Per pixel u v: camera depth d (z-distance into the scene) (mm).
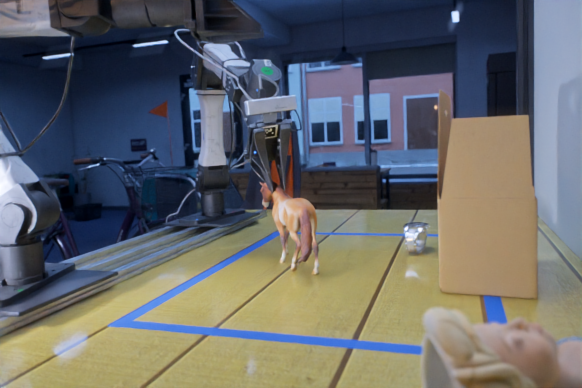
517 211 653
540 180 1228
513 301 654
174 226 1267
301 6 6368
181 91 8209
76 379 493
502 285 669
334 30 7220
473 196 672
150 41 6497
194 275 861
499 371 311
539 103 1224
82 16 668
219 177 1284
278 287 767
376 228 1210
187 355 537
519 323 347
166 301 725
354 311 646
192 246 1068
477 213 672
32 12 680
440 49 6814
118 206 8905
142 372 502
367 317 622
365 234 1142
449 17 6664
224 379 478
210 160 1266
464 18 6601
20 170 729
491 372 311
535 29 1266
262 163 908
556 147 1025
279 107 865
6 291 690
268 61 944
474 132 673
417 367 483
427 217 1330
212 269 895
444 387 382
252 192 2693
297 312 653
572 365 351
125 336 599
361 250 986
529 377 323
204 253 1029
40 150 8381
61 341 593
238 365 507
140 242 1135
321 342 552
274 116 894
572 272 770
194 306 697
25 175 733
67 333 618
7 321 627
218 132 1260
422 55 6904
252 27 673
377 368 485
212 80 1224
